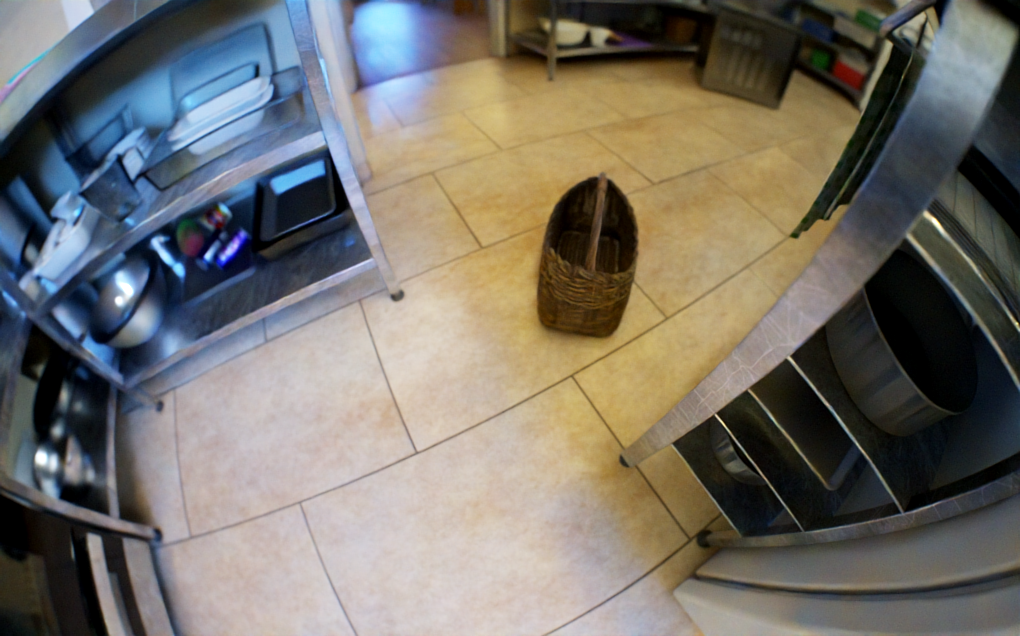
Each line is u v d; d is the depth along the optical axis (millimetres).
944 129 89
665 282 1007
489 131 1512
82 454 325
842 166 342
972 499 106
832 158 1646
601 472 688
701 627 416
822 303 203
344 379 795
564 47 1879
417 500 637
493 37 2139
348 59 1724
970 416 204
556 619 494
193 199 447
